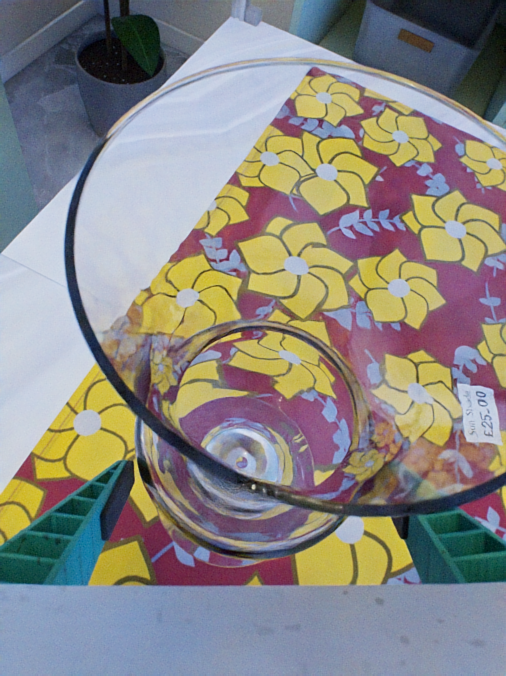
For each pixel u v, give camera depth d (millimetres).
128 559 394
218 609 75
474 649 67
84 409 443
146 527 406
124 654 67
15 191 985
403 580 417
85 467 421
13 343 462
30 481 409
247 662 65
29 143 1518
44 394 445
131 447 434
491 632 70
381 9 1003
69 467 419
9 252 505
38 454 420
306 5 937
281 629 71
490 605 75
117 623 72
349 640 69
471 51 987
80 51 1435
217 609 75
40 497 405
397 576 418
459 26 1225
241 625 72
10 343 461
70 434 431
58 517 131
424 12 1236
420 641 68
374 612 74
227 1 1616
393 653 67
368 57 1092
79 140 1553
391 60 1074
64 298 490
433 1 1211
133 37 1217
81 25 1808
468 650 67
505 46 1258
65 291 494
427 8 1227
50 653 67
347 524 431
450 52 1005
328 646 68
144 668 65
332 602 76
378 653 67
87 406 444
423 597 77
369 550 424
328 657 66
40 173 1472
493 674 63
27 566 112
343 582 409
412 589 78
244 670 64
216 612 74
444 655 66
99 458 426
